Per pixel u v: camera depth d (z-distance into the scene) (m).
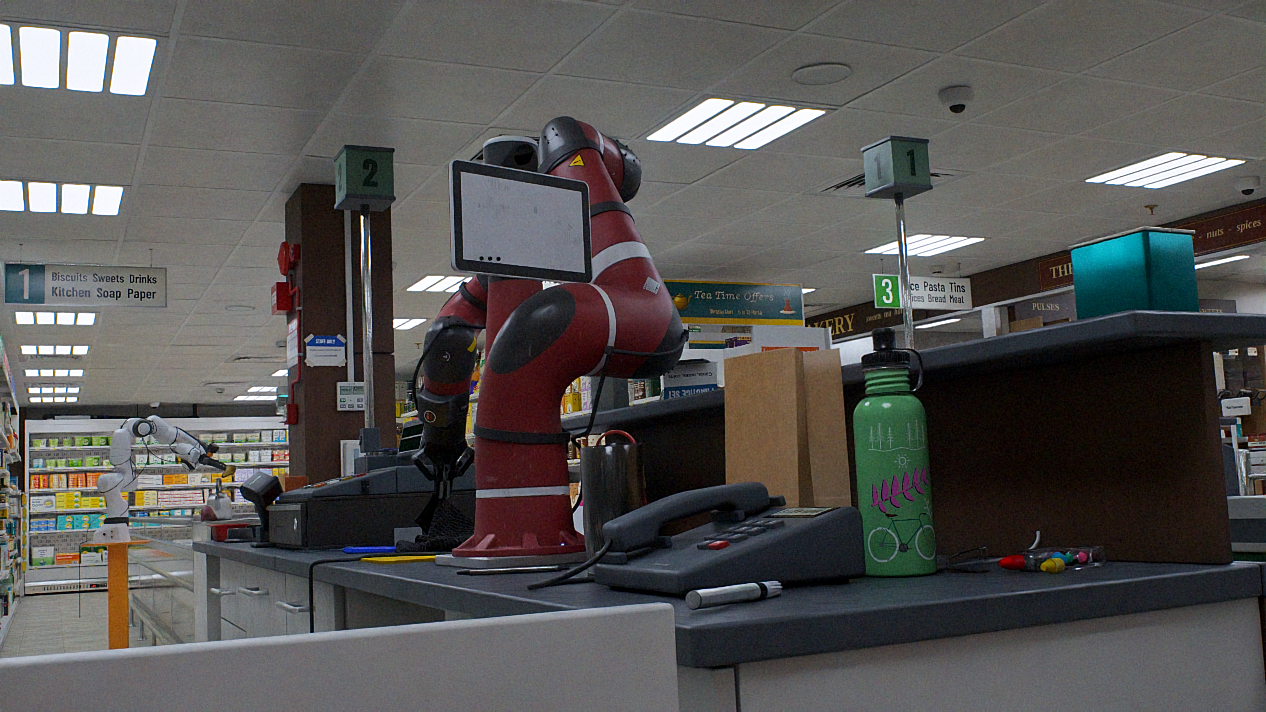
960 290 8.049
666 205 6.071
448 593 1.357
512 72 4.056
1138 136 5.173
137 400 15.148
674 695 0.800
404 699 0.724
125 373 12.186
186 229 6.079
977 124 4.895
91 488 15.190
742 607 0.960
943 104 4.457
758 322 7.714
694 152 5.136
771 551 1.096
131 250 6.498
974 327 11.713
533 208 1.801
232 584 3.093
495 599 1.215
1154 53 4.134
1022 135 5.087
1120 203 6.481
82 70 3.801
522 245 1.779
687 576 1.057
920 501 1.180
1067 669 0.997
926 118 4.783
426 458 2.890
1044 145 5.257
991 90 4.470
